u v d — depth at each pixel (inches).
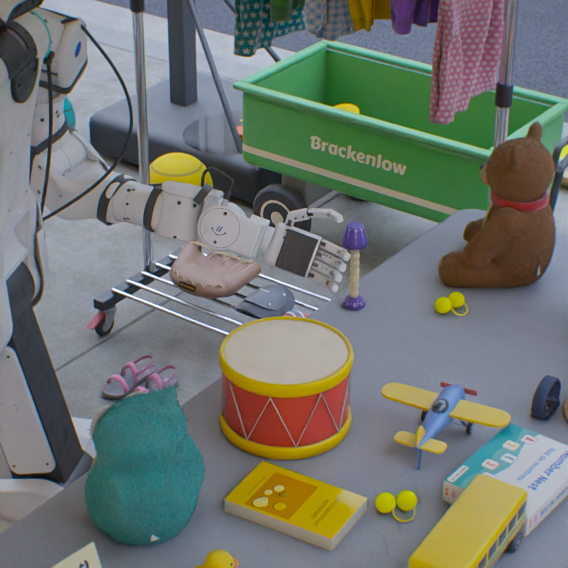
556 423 92.56
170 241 176.22
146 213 103.27
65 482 106.16
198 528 83.36
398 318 103.81
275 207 172.27
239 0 132.33
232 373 87.72
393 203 161.95
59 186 105.15
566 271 109.90
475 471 85.24
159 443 79.11
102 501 79.81
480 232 105.29
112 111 194.88
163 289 166.03
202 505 85.19
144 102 150.48
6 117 91.98
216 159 183.61
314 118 163.85
